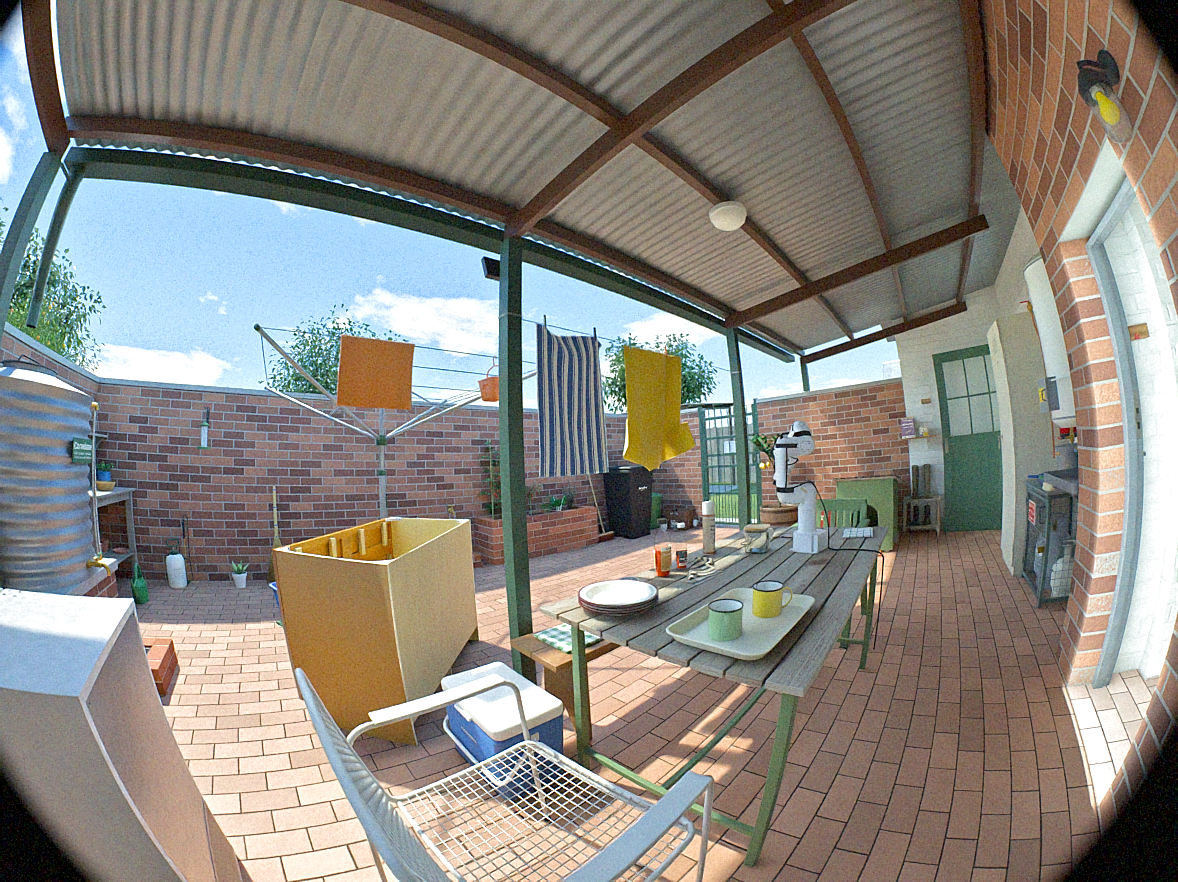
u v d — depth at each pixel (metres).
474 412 4.727
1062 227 0.661
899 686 1.125
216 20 0.499
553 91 1.110
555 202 1.560
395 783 0.900
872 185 1.557
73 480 0.838
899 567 2.556
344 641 1.214
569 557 4.496
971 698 0.807
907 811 0.480
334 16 0.694
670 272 2.611
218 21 0.508
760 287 2.921
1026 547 1.498
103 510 1.815
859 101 1.132
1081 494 0.749
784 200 1.876
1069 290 0.740
